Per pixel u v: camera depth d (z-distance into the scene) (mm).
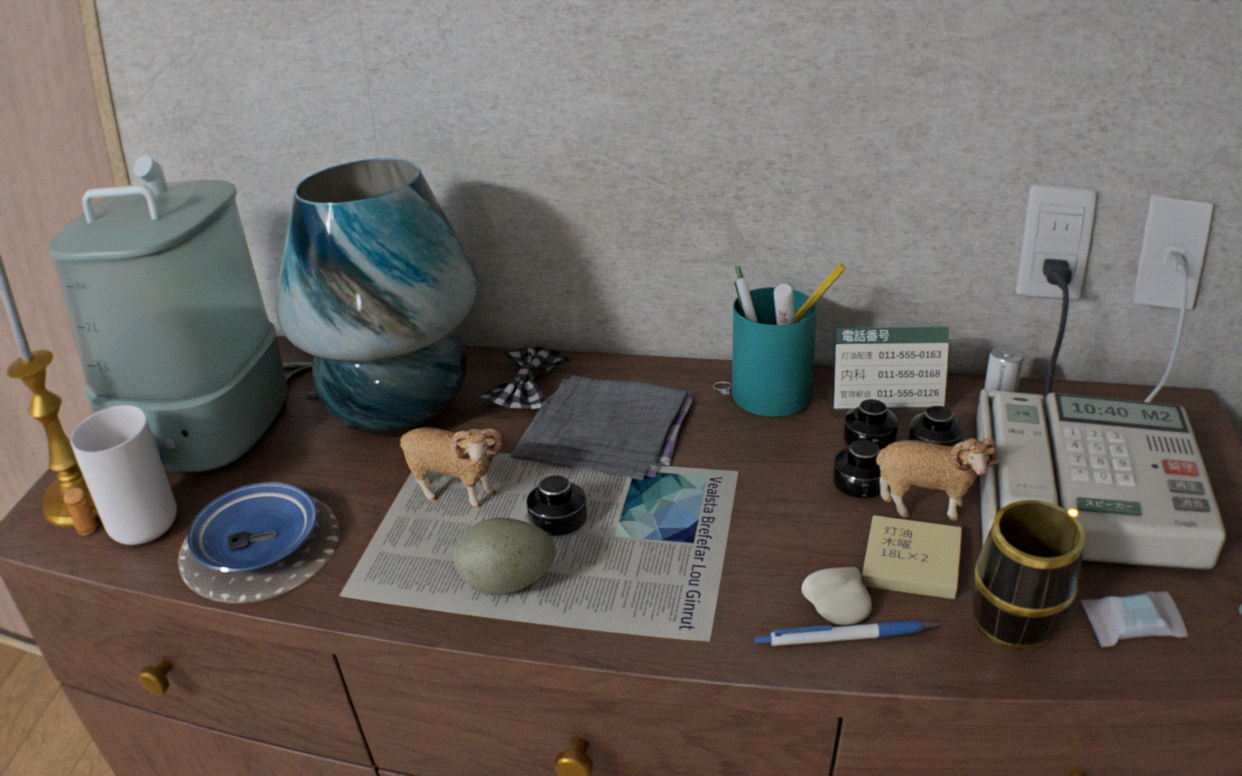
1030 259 930
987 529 751
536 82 947
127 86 1031
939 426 874
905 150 909
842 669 678
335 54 969
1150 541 712
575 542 815
